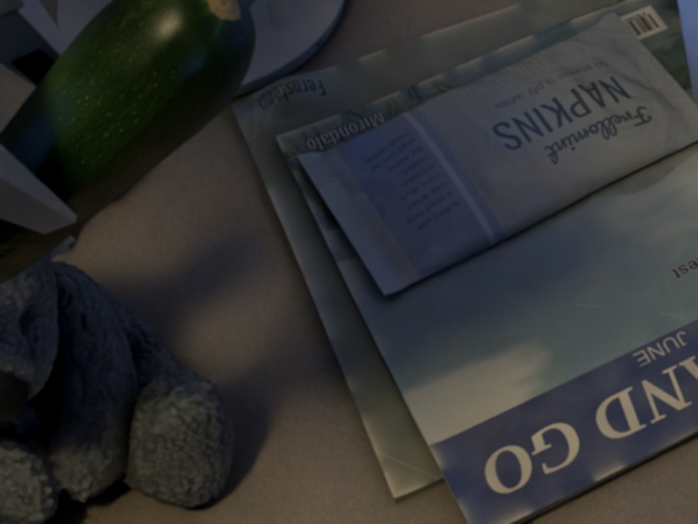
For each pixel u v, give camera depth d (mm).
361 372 745
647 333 757
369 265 774
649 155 824
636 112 837
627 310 766
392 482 705
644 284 776
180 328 769
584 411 727
